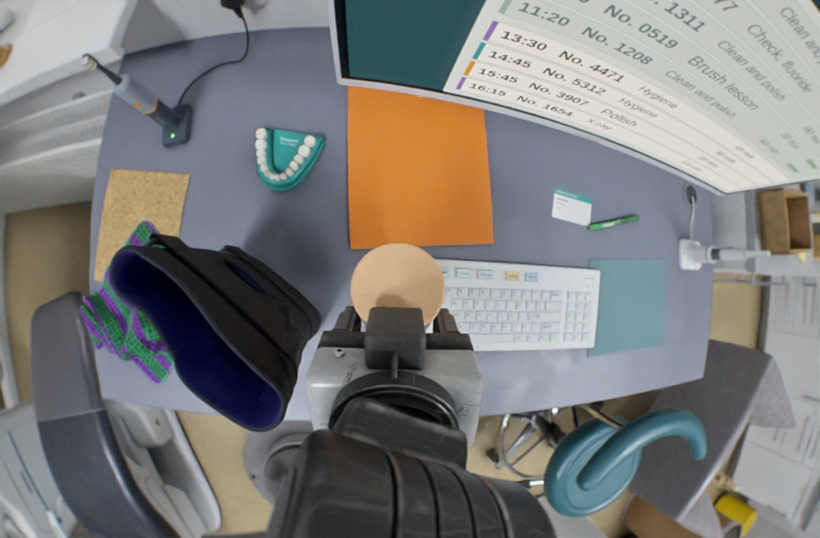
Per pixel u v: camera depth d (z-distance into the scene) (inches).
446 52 8.96
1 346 34.58
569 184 23.59
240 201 19.86
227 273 12.81
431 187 21.67
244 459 46.63
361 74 10.69
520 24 7.11
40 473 25.92
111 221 17.95
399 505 3.31
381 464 3.83
